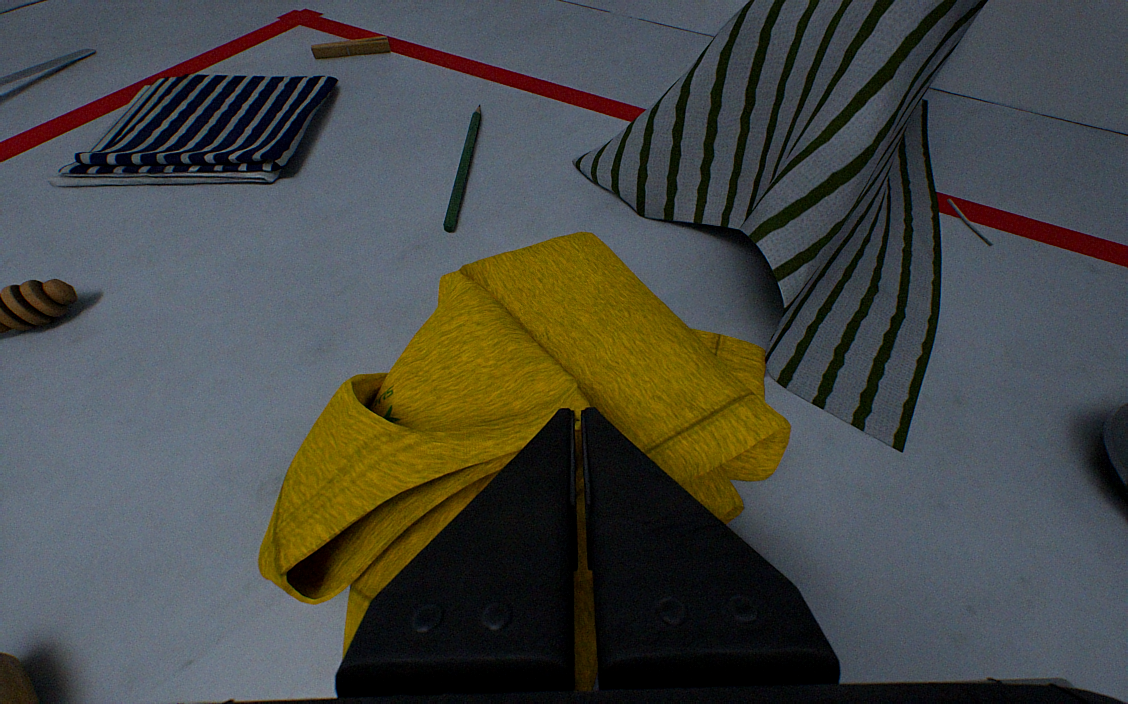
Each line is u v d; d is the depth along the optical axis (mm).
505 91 411
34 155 329
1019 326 272
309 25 474
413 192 322
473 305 200
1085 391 247
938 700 52
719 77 257
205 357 236
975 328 270
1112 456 203
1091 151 392
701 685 64
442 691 64
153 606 172
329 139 356
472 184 330
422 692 64
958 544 197
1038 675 171
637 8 513
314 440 169
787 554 192
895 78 186
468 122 378
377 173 333
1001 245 315
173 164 314
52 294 235
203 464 204
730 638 63
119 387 224
